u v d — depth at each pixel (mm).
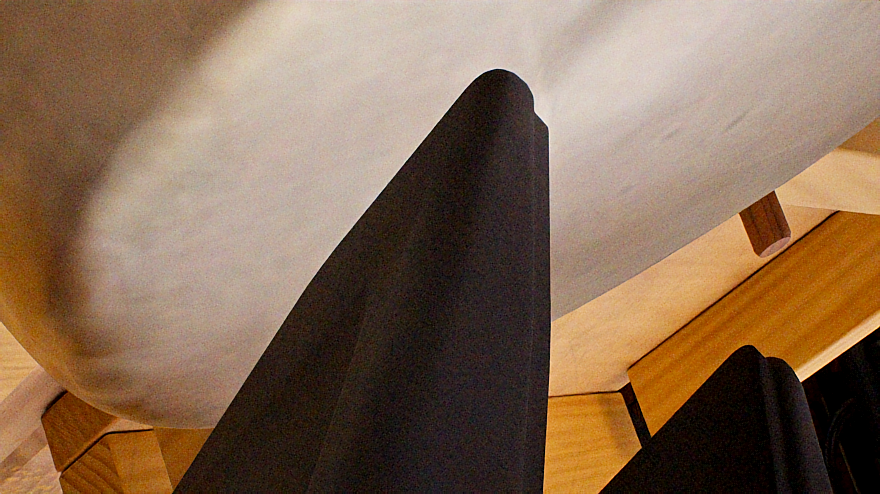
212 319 148
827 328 576
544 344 66
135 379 155
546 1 126
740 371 81
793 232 573
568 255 172
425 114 132
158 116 122
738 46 146
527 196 70
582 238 169
